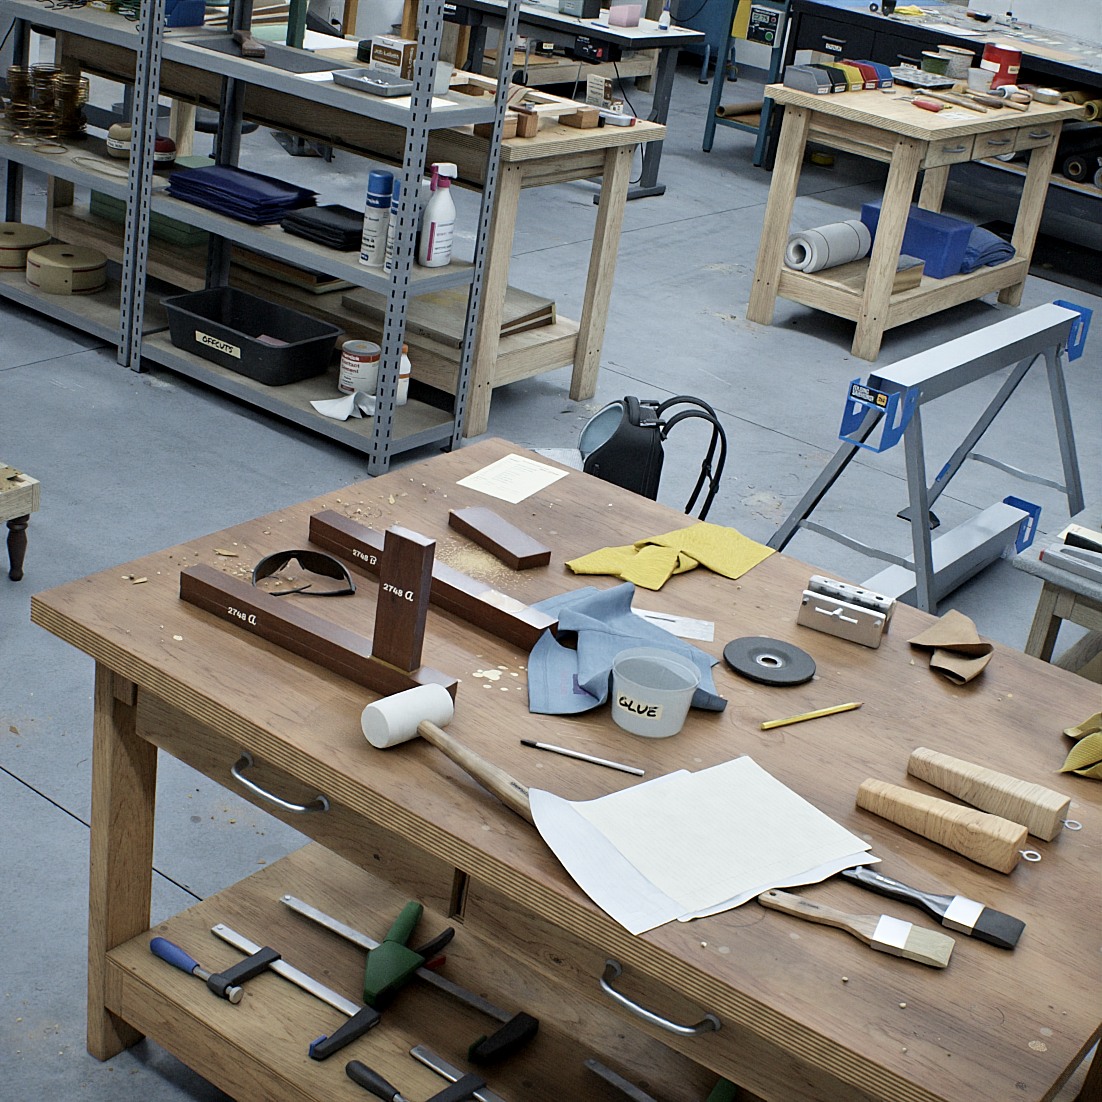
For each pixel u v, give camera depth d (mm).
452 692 2180
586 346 5477
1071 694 2468
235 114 5222
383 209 4618
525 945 2011
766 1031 1760
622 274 6955
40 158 5281
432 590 2442
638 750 2170
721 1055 1880
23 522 3897
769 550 2773
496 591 2419
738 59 11821
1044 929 1933
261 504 4528
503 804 2019
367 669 2204
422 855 2073
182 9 5083
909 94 6610
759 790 2121
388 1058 2411
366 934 2656
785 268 6555
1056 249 8513
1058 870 2047
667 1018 1912
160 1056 2647
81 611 2286
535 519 2759
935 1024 1756
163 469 4640
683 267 7181
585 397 5574
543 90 10369
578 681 2296
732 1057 1872
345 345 5028
